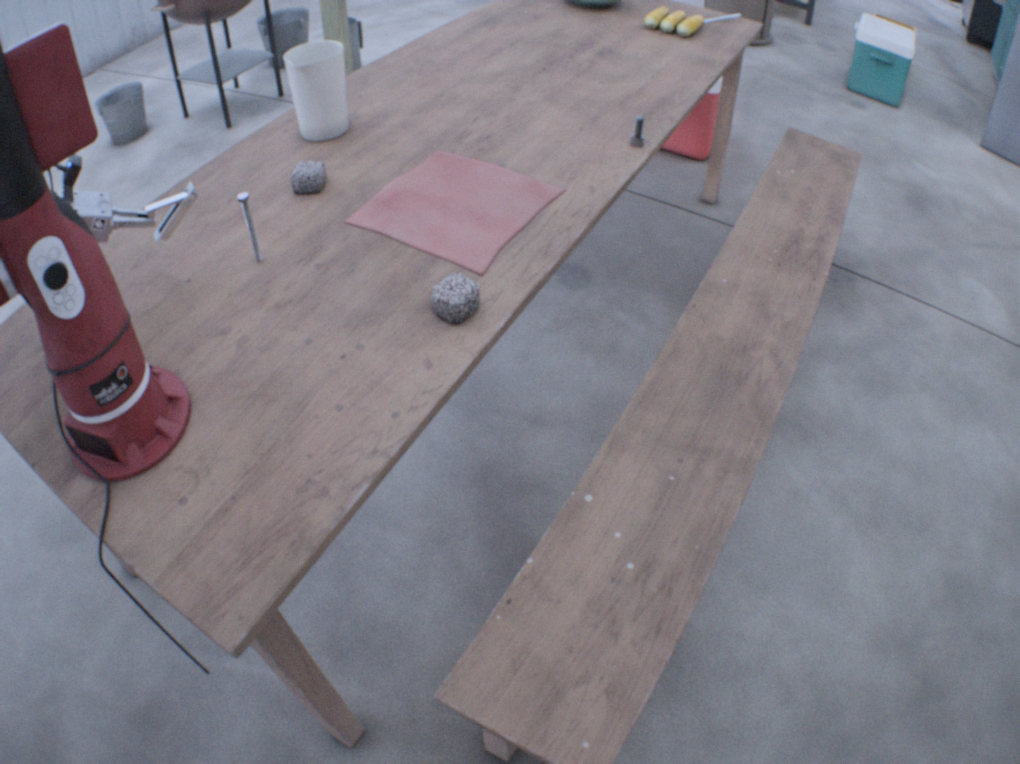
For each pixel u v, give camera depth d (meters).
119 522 0.800
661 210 2.585
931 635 1.400
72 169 0.937
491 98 1.595
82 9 3.693
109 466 0.848
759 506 1.691
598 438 1.849
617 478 1.221
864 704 1.303
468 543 1.633
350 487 0.851
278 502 0.833
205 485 0.846
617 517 1.166
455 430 1.868
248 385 0.967
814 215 1.805
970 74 4.151
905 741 1.224
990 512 1.630
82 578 1.507
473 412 1.910
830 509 1.675
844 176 1.970
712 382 1.376
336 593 1.533
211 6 2.685
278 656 0.882
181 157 2.968
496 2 2.158
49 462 0.859
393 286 1.113
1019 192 2.907
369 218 1.244
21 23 3.308
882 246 2.477
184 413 0.916
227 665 1.390
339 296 1.098
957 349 2.083
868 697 1.313
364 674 1.398
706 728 1.304
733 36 1.990
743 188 2.717
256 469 0.867
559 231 1.215
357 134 1.479
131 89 3.133
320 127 1.433
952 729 1.222
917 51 4.336
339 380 0.974
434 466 1.787
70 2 3.567
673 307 2.205
